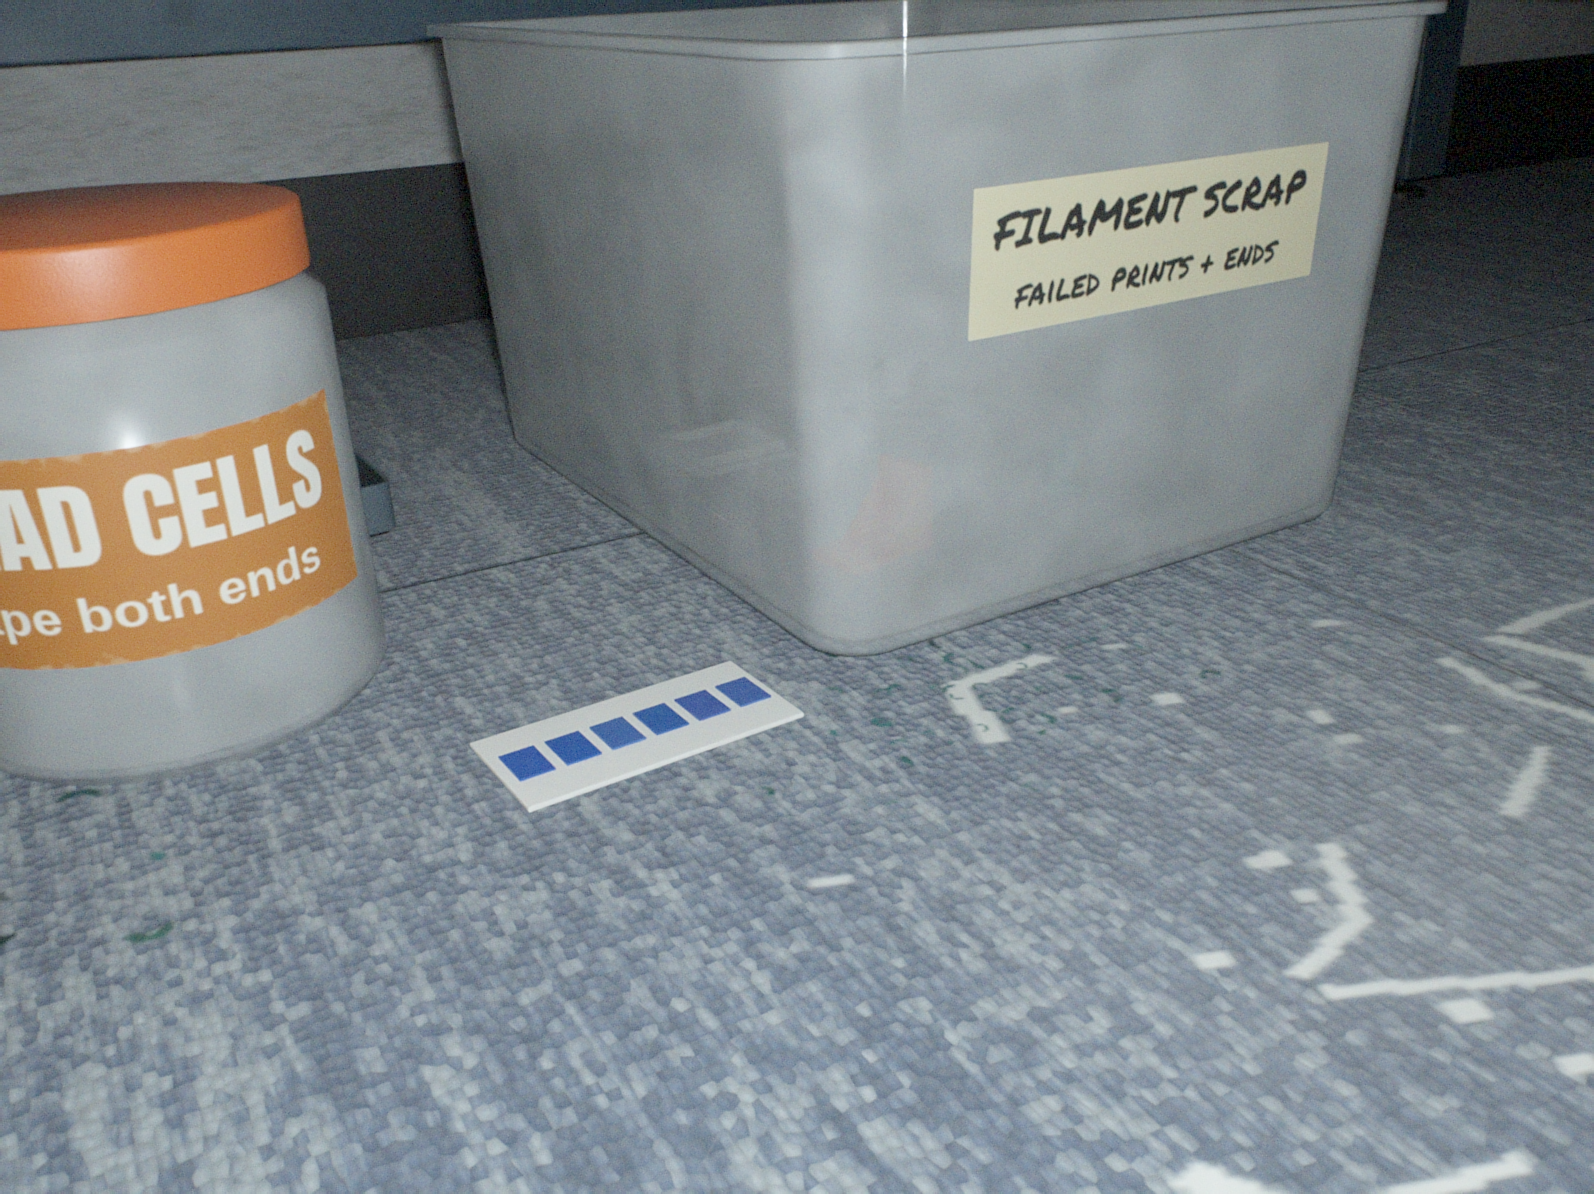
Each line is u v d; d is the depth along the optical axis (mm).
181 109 816
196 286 371
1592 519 553
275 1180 271
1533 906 334
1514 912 332
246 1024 312
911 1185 265
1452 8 1181
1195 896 342
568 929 339
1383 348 795
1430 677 440
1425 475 605
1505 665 445
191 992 323
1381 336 819
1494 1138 270
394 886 358
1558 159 1422
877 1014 308
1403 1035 297
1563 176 1333
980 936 331
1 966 334
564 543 568
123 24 734
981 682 446
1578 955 318
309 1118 286
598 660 471
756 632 486
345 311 897
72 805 399
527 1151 276
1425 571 513
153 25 740
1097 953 324
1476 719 415
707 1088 290
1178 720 421
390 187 884
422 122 882
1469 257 1012
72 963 334
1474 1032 297
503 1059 299
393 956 332
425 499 621
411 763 413
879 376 702
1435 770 390
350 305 897
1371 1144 270
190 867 369
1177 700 431
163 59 803
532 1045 303
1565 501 571
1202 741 409
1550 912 332
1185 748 406
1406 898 339
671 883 355
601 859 365
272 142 845
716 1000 314
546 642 485
